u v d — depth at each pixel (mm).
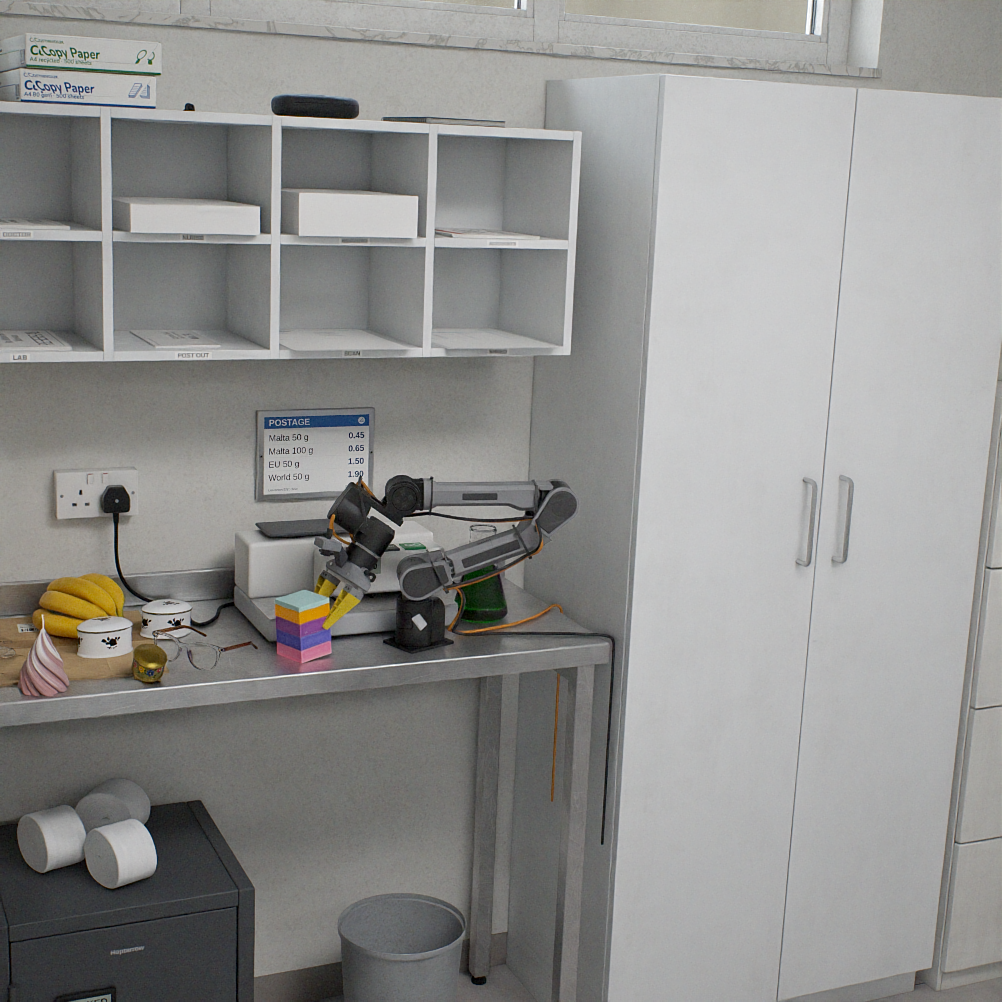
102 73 2422
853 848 3192
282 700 3103
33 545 2834
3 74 2542
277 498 2993
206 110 2795
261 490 2976
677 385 2782
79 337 2677
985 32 3454
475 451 3160
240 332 2793
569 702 2863
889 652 3119
